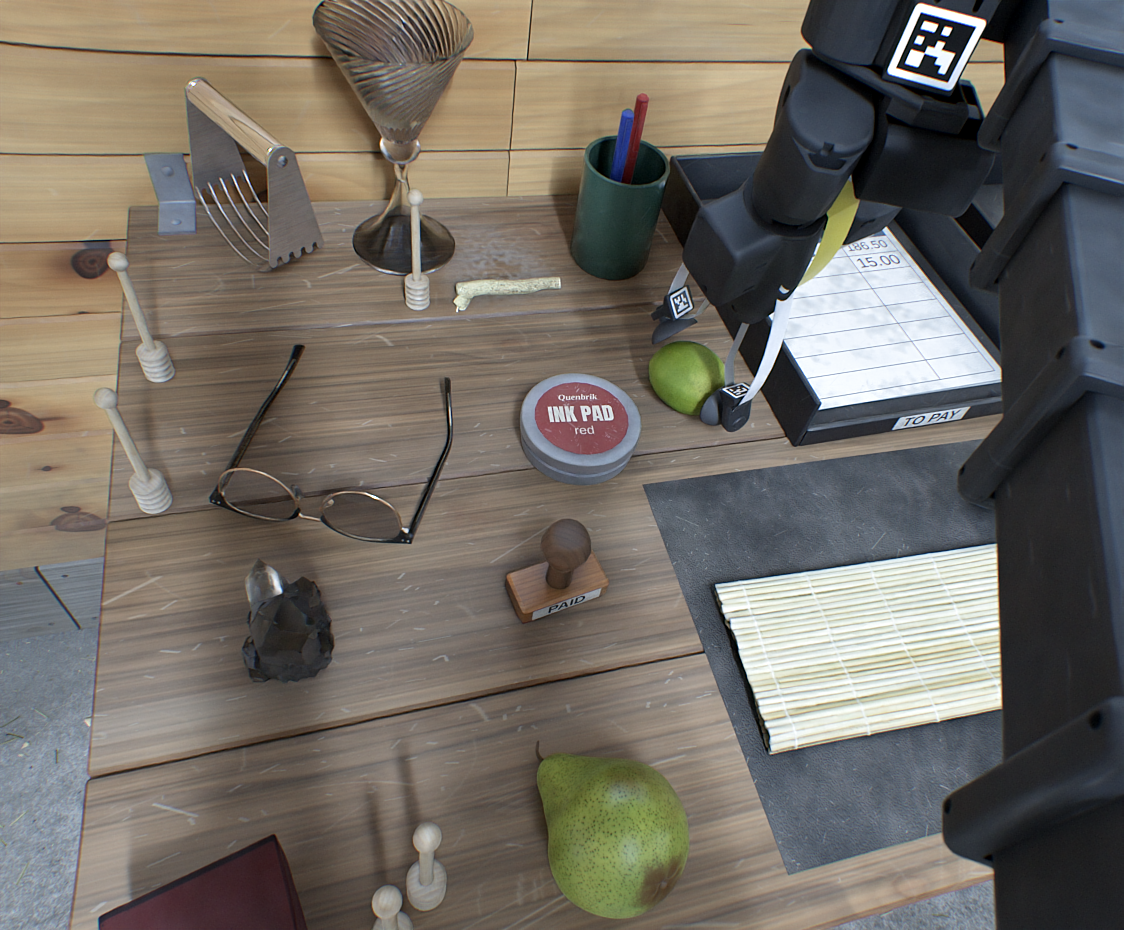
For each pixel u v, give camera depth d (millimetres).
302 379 649
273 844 404
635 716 522
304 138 738
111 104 676
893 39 377
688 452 661
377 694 507
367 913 437
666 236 829
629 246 745
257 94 698
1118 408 187
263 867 397
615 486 629
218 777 467
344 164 767
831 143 387
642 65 769
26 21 622
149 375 620
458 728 501
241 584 538
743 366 731
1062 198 246
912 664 564
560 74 752
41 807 1119
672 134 832
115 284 806
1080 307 213
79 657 1242
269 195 631
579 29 724
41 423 920
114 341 858
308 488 589
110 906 424
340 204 784
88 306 818
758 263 459
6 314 802
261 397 632
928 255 853
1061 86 292
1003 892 157
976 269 280
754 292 499
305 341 673
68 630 1252
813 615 574
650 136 827
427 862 387
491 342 704
